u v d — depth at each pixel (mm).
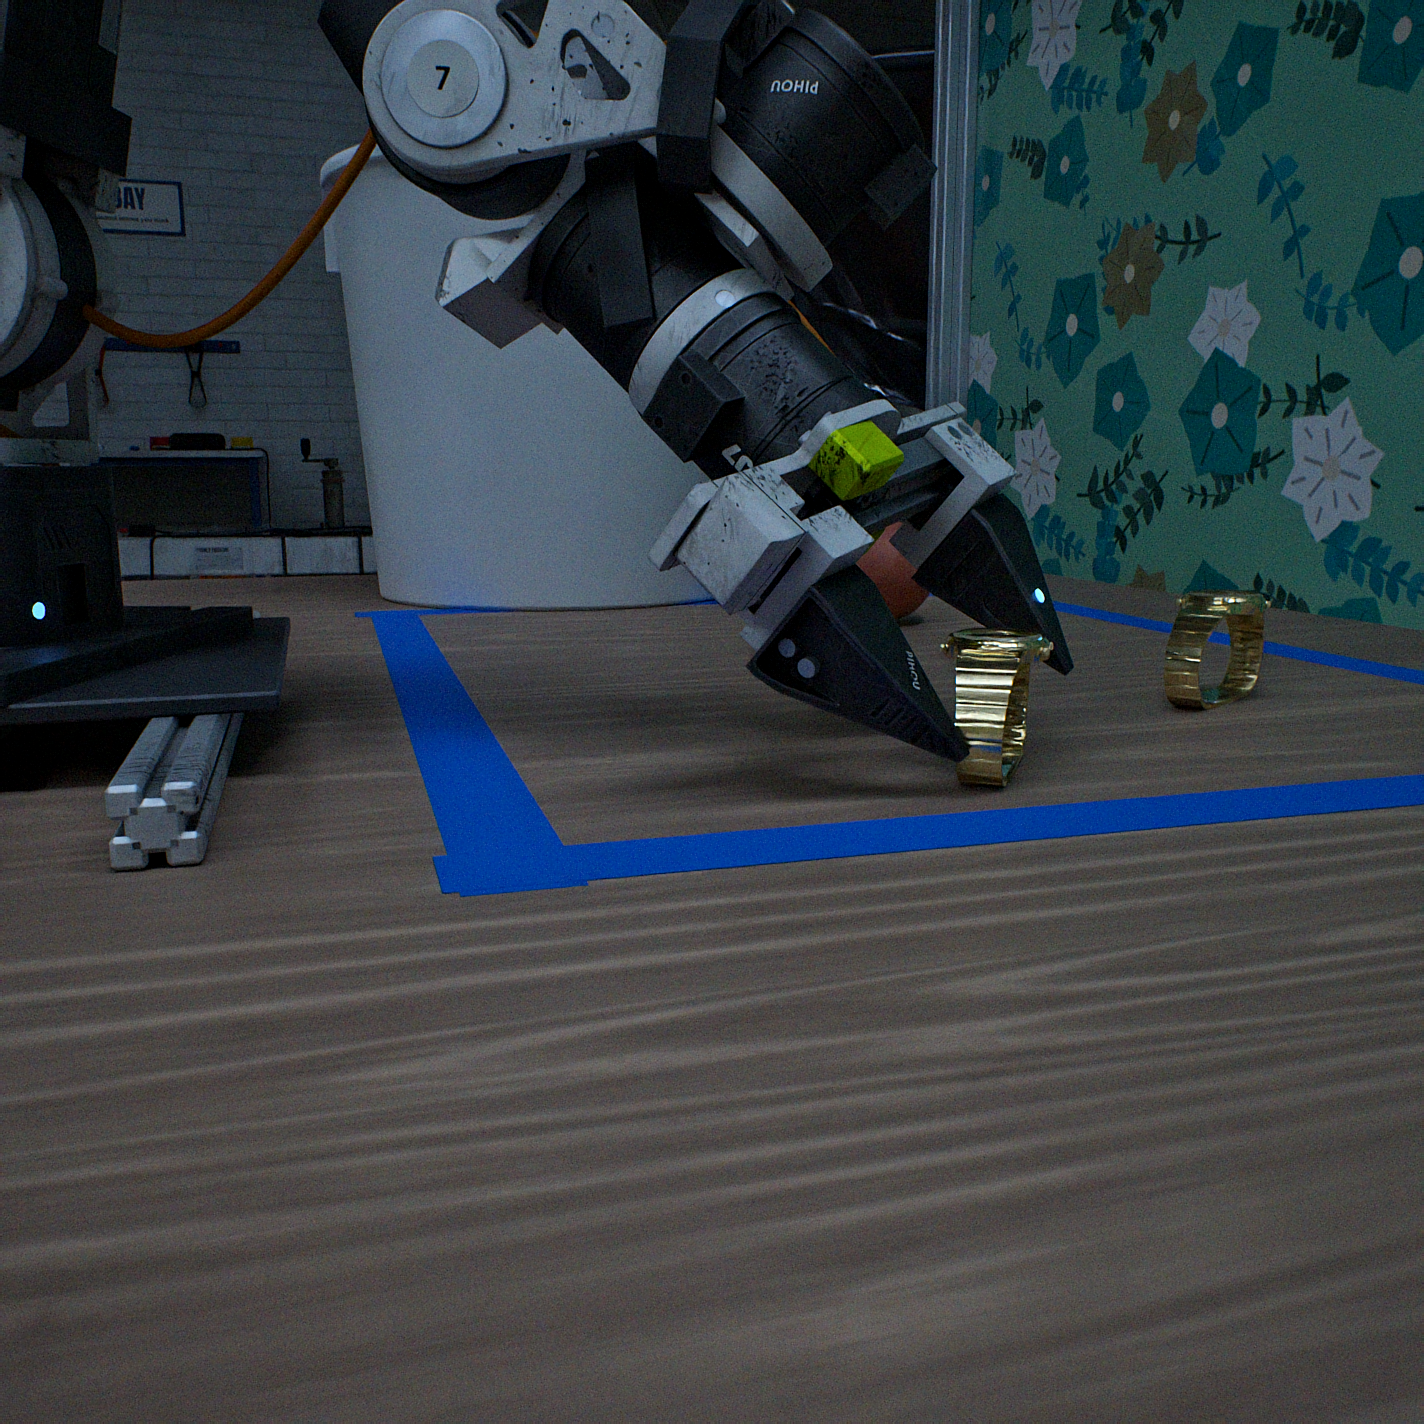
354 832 336
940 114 1181
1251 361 850
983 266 1177
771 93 388
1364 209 752
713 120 377
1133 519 982
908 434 428
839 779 391
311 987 237
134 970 245
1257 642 538
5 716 370
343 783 388
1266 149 825
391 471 855
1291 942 257
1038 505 1110
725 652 654
